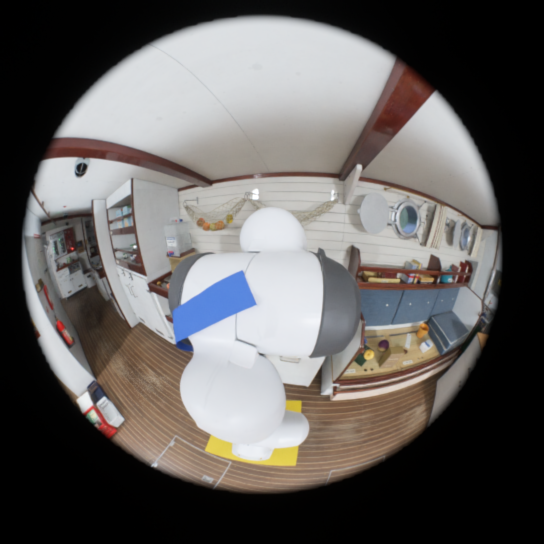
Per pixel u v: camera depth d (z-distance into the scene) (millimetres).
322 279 107
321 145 563
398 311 922
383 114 186
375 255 963
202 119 376
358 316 92
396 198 767
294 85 217
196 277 126
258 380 79
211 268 128
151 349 1195
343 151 569
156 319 1213
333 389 679
